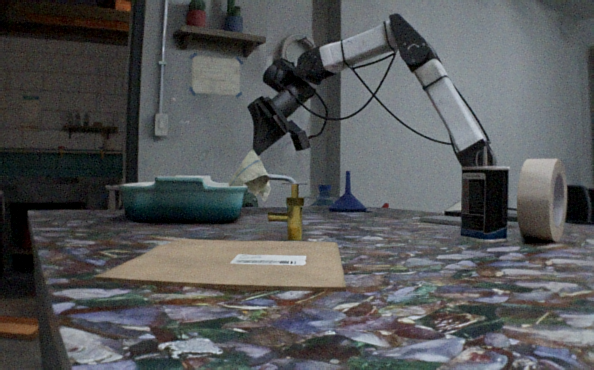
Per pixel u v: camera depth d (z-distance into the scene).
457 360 0.251
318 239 0.754
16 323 2.859
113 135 5.313
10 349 2.406
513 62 4.095
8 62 4.638
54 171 4.952
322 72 1.182
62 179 4.959
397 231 0.864
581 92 4.807
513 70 4.092
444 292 0.408
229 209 0.948
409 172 3.385
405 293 0.408
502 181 0.710
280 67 1.220
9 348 2.418
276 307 0.363
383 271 0.505
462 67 3.701
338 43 1.144
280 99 1.173
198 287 0.418
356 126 2.963
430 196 3.503
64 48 4.975
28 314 3.092
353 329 0.311
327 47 1.149
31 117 4.798
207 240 0.688
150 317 0.323
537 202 0.666
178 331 0.297
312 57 1.159
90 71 5.149
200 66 2.559
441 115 1.041
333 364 0.250
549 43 4.465
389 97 3.282
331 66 1.149
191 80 2.536
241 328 0.310
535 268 0.500
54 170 4.952
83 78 5.108
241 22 2.574
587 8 4.377
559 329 0.291
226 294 0.399
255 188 1.138
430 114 3.499
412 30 1.045
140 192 0.914
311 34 2.941
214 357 0.256
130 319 0.315
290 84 1.201
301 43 2.903
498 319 0.323
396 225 0.966
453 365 0.244
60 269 0.460
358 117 2.971
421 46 1.037
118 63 5.322
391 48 1.099
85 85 5.123
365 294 0.406
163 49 2.428
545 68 4.405
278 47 2.818
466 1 3.747
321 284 0.424
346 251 0.638
